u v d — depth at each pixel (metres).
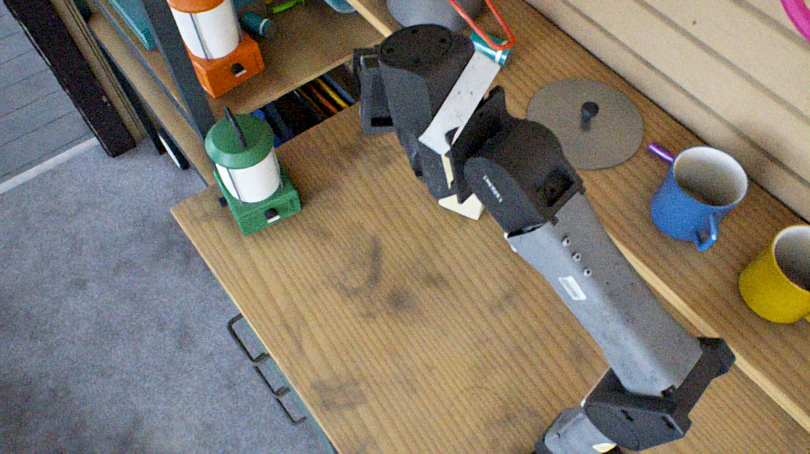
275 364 1.206
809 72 0.636
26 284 1.963
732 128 0.754
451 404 0.936
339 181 1.138
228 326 1.143
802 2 0.539
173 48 0.898
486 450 0.904
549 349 0.982
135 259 2.013
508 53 0.824
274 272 1.043
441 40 0.457
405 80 0.445
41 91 2.366
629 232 0.721
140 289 1.960
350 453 0.899
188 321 1.909
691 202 0.656
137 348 1.863
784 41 0.641
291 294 1.023
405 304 1.017
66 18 1.763
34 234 2.054
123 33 1.182
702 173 0.717
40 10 1.687
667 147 0.784
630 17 0.782
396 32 0.473
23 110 2.318
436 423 0.922
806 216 0.732
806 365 0.643
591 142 0.776
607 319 0.472
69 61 1.845
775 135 0.706
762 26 0.652
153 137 2.186
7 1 1.619
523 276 1.046
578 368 0.967
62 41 1.788
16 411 1.765
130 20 1.136
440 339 0.988
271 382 1.817
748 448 0.911
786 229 0.635
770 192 0.754
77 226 2.071
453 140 0.458
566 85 0.828
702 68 0.738
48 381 1.809
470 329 0.997
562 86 0.827
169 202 2.124
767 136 0.714
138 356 1.851
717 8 0.680
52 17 1.721
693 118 0.790
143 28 1.123
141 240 2.048
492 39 0.828
